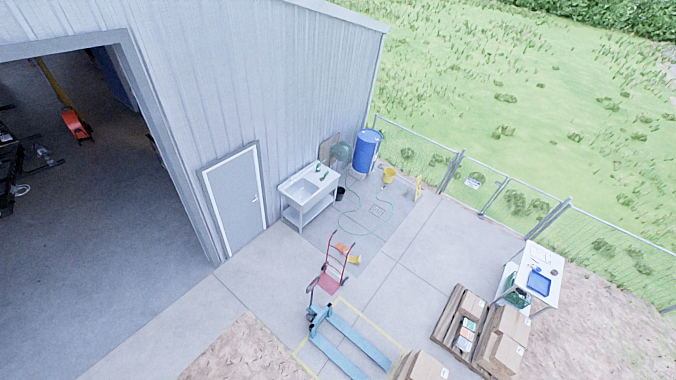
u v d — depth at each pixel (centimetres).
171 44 243.4
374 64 549.5
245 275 466.6
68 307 402.3
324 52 410.7
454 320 436.3
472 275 515.5
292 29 342.3
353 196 627.6
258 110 366.6
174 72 255.1
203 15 249.8
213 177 362.0
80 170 592.9
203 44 265.5
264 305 435.1
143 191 571.1
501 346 377.5
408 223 589.0
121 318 399.8
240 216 453.7
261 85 347.7
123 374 354.4
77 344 371.7
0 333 370.9
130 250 475.7
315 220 566.4
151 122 267.1
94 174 589.2
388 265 510.9
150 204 549.6
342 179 664.4
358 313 442.3
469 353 404.1
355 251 524.1
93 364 358.3
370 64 535.4
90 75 884.0
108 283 432.6
